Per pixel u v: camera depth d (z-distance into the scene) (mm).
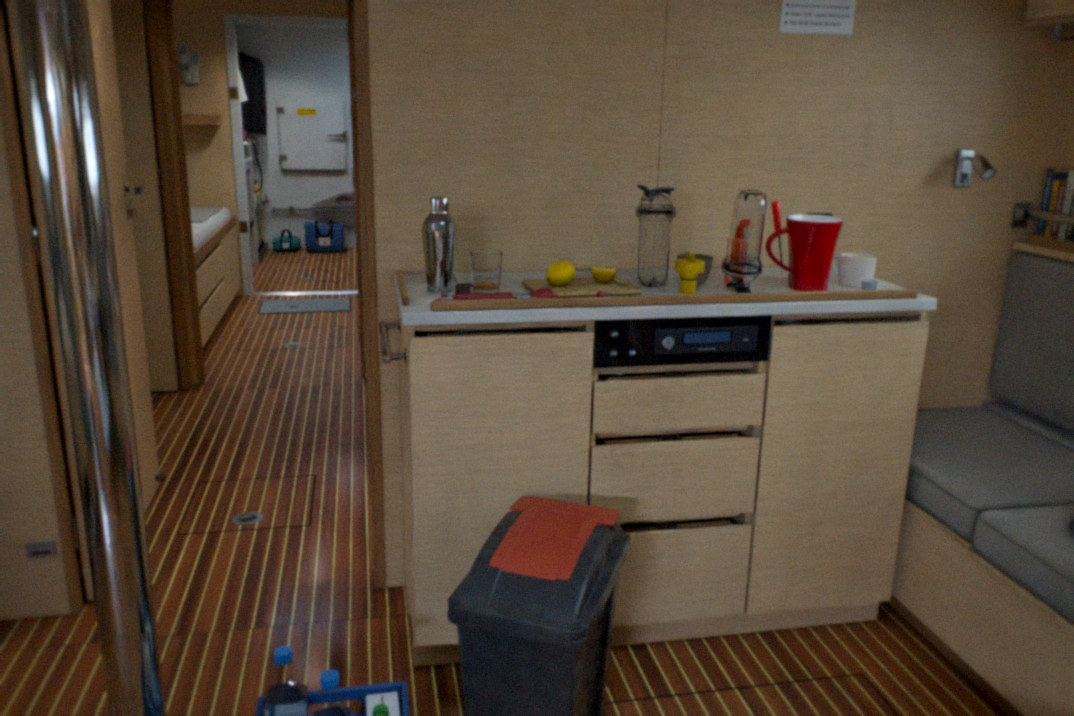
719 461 2145
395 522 2502
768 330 2076
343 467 3379
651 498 2137
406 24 2153
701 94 2340
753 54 2338
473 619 1646
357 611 2428
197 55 5693
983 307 2683
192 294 4200
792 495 2211
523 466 2049
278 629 2339
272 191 8150
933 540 2226
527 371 1988
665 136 2352
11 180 2073
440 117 2227
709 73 2329
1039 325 2520
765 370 2125
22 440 2244
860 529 2280
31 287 2145
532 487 2068
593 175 2343
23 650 2231
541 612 1635
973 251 2625
